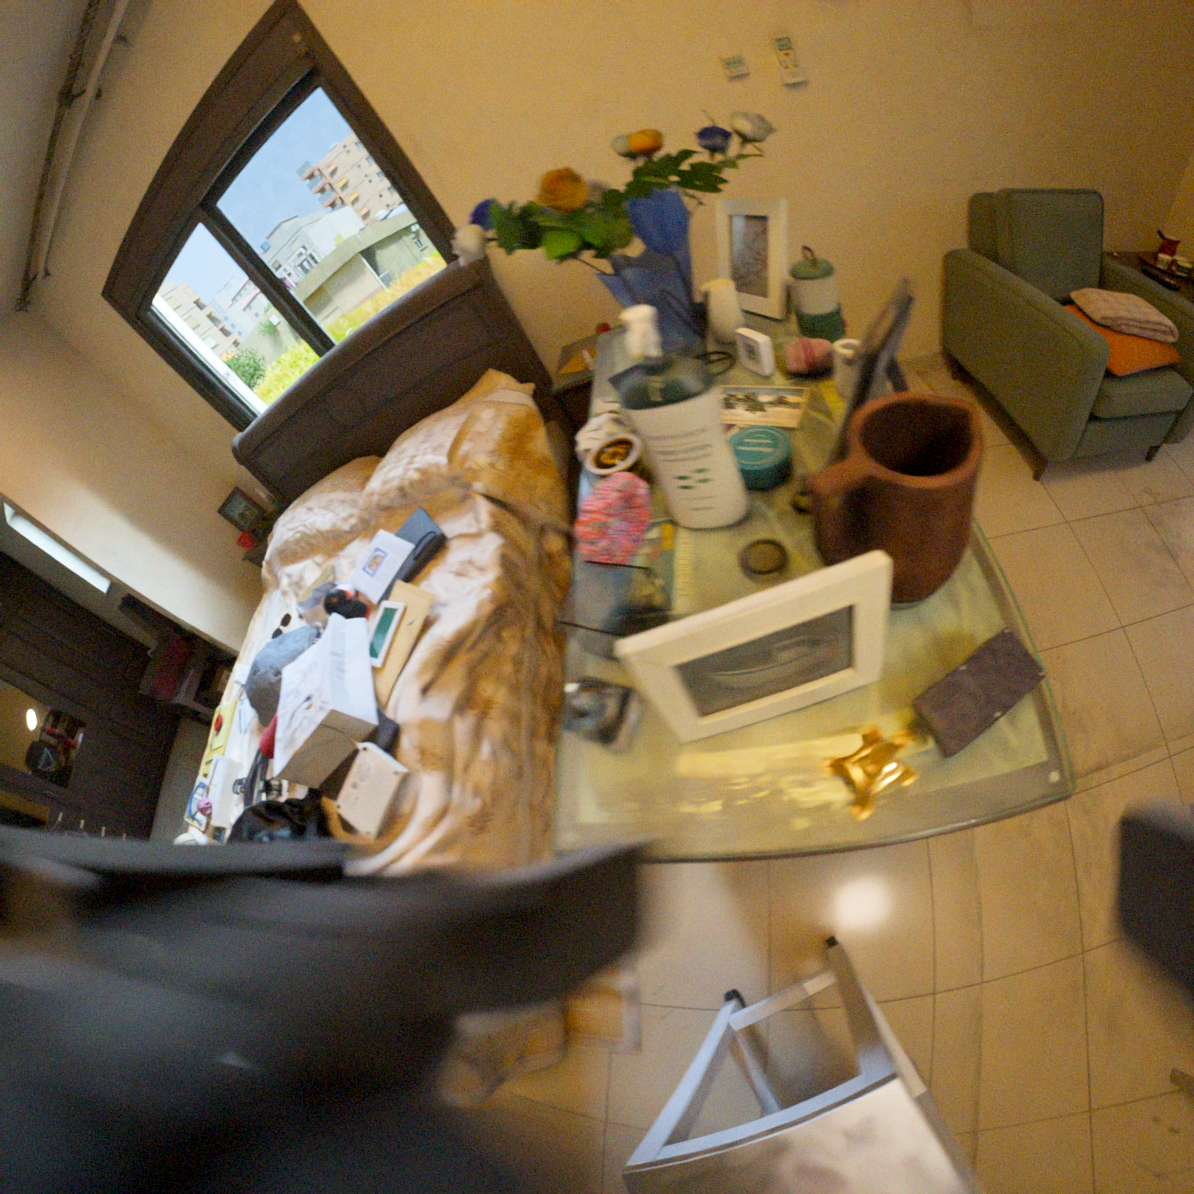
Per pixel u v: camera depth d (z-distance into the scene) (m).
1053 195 0.535
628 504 0.509
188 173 0.675
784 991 0.592
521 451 1.278
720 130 0.457
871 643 0.301
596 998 0.849
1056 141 0.467
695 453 0.413
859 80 0.575
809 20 0.452
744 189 0.999
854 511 0.309
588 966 0.051
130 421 1.512
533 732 1.112
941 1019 0.502
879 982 0.625
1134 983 0.288
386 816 0.774
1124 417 0.663
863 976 0.651
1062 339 0.621
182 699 1.871
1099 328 0.592
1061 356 0.650
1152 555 0.687
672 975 0.826
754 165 0.918
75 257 0.714
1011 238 0.709
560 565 1.421
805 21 0.458
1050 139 0.472
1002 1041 0.394
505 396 1.329
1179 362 0.483
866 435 0.298
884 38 0.434
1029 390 0.849
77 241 0.664
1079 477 0.925
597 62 0.658
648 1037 0.747
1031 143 0.517
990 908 0.592
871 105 0.636
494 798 0.899
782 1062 0.599
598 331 1.396
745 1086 0.590
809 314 0.557
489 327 1.357
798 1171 0.155
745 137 0.415
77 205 0.548
